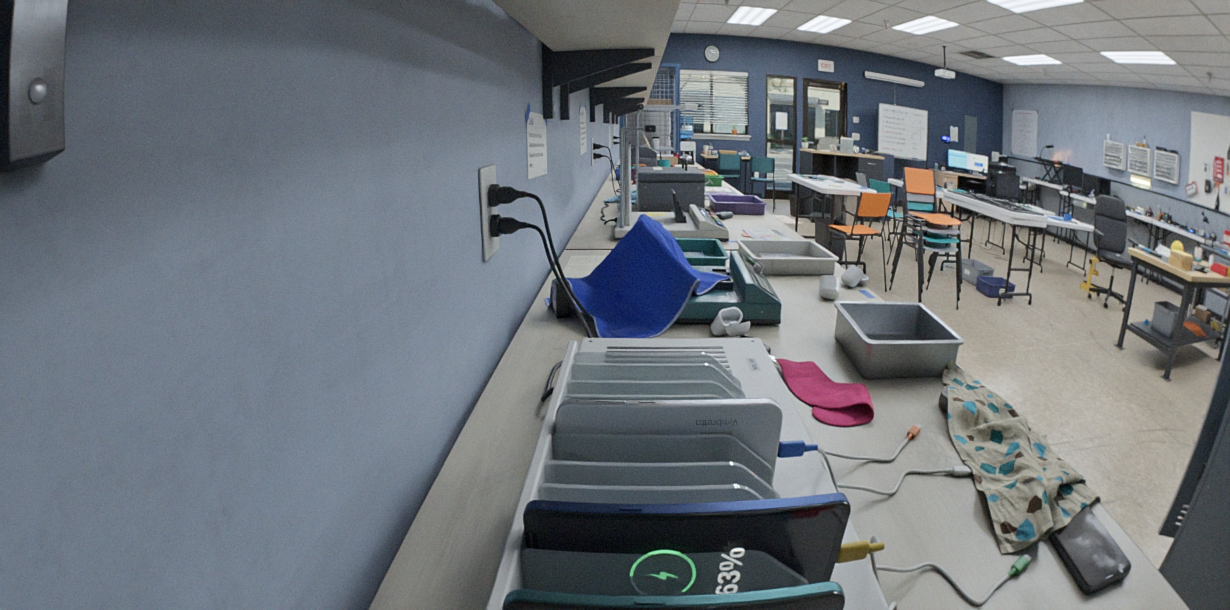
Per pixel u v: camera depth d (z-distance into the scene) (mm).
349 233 331
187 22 147
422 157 459
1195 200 2963
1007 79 7349
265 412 229
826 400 547
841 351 680
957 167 8368
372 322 368
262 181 227
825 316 813
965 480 379
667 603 171
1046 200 6916
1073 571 225
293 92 248
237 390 206
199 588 149
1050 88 6335
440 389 511
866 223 6967
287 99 243
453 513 394
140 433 132
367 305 360
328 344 303
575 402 317
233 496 191
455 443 494
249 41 198
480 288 658
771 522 213
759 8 6148
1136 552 205
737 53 8405
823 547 217
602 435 319
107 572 94
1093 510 276
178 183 160
